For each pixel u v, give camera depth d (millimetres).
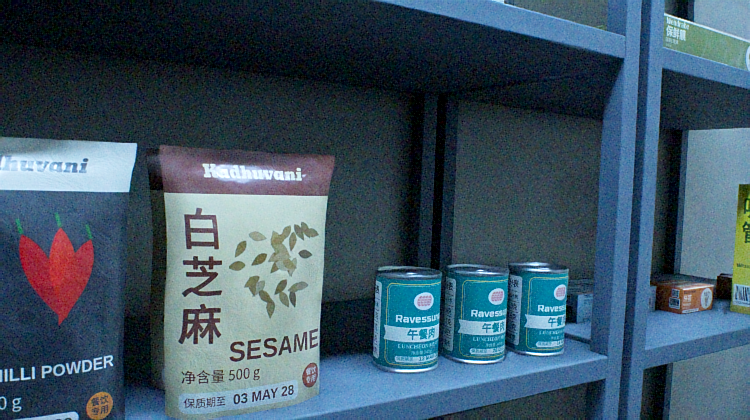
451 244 1138
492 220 1243
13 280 432
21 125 789
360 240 1079
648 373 1574
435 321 675
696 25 857
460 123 1183
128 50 797
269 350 539
